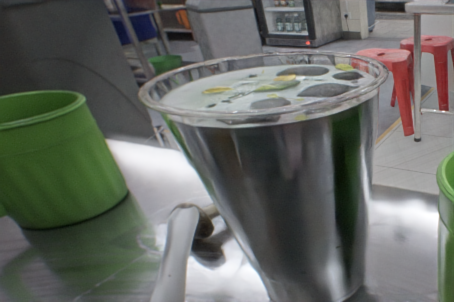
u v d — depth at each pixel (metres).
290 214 0.163
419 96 1.817
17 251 0.273
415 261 0.252
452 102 2.469
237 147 0.138
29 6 1.093
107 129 1.391
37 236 0.288
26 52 1.091
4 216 0.283
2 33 1.047
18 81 1.126
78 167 0.286
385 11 6.618
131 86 1.532
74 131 0.279
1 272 0.255
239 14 2.808
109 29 1.421
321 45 4.208
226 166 0.145
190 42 4.607
